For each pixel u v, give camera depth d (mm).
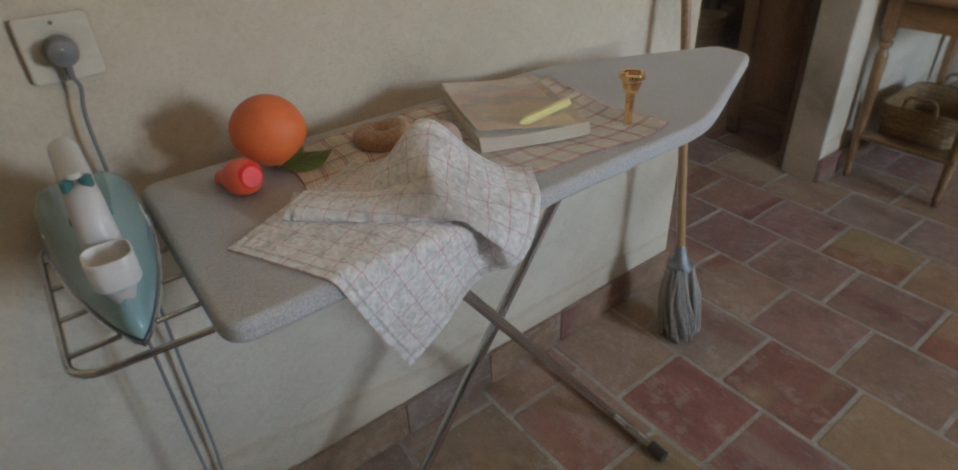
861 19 2220
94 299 608
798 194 2475
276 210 766
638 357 1730
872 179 2562
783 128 2771
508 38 1237
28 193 826
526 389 1642
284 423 1270
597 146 891
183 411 1109
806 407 1563
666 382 1648
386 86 1105
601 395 1617
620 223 1763
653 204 1834
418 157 754
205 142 945
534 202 774
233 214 761
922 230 2229
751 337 1785
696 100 1037
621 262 1852
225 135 960
